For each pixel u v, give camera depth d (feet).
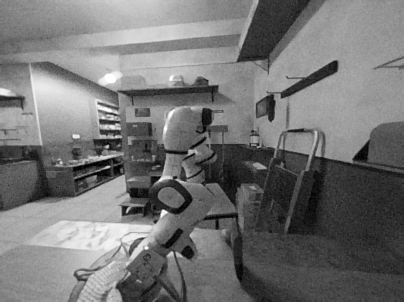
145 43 5.128
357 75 1.661
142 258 0.857
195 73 5.614
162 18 4.625
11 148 6.947
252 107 5.520
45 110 6.949
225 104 5.618
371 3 1.507
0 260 1.306
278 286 1.049
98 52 5.635
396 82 1.317
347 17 1.768
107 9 4.268
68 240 1.556
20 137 6.822
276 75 3.645
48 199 6.667
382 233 1.443
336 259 1.275
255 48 3.720
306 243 1.465
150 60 5.750
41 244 1.504
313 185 2.399
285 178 2.759
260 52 3.904
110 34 5.161
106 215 5.245
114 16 4.521
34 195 6.601
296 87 2.727
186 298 0.980
